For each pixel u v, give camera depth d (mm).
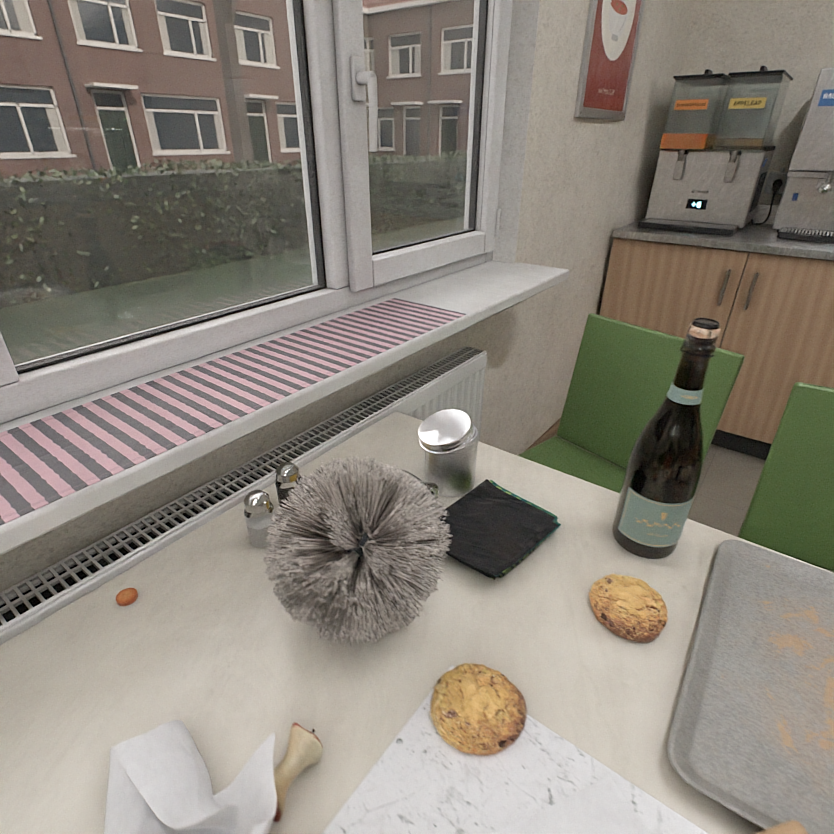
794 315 1923
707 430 1183
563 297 2004
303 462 932
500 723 477
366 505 544
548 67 1399
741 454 2285
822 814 427
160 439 654
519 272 1475
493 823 425
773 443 1032
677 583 655
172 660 556
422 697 521
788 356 1985
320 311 1091
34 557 701
